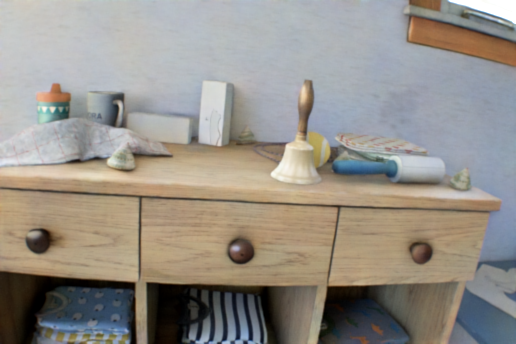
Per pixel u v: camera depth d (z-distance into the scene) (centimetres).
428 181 75.0
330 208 65.8
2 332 69.7
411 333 91.5
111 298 89.0
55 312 80.4
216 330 83.4
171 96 100.0
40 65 93.0
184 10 95.4
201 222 63.2
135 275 63.7
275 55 101.3
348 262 68.8
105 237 61.5
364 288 118.8
